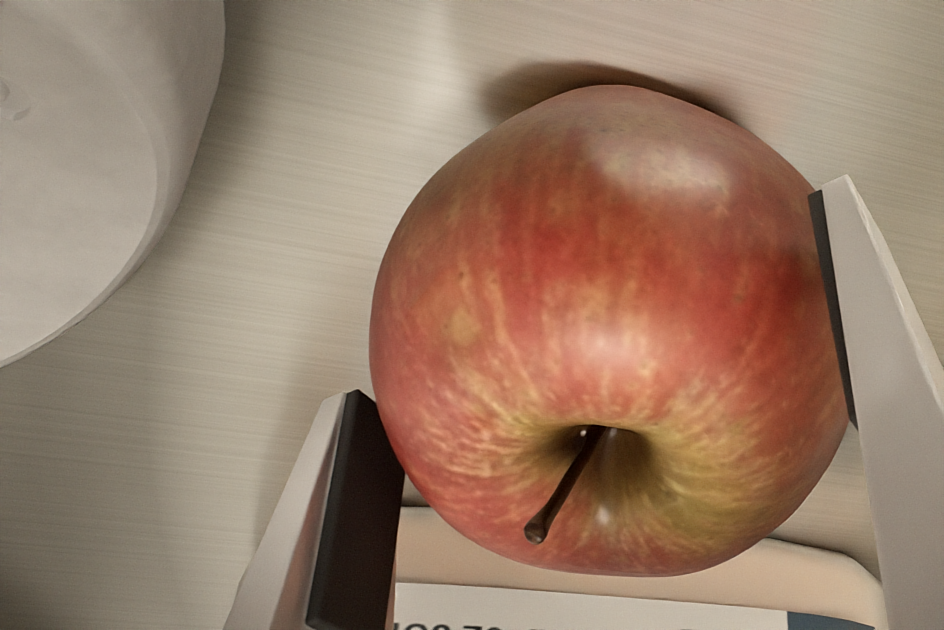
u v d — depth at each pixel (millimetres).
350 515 127
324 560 121
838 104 157
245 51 143
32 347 147
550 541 131
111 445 224
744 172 128
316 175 163
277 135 156
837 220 117
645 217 116
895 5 143
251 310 189
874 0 142
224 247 175
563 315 113
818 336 125
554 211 115
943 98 157
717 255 118
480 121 156
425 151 160
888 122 161
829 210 118
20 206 128
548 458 127
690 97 154
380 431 138
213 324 192
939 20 146
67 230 132
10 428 216
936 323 205
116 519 252
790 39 147
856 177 170
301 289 185
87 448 224
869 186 172
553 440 126
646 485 129
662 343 115
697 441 121
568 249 114
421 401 121
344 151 159
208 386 208
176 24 112
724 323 117
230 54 143
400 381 122
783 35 146
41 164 122
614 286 113
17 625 301
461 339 117
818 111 158
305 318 192
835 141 163
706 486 125
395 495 136
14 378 202
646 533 131
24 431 217
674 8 141
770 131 161
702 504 127
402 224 128
